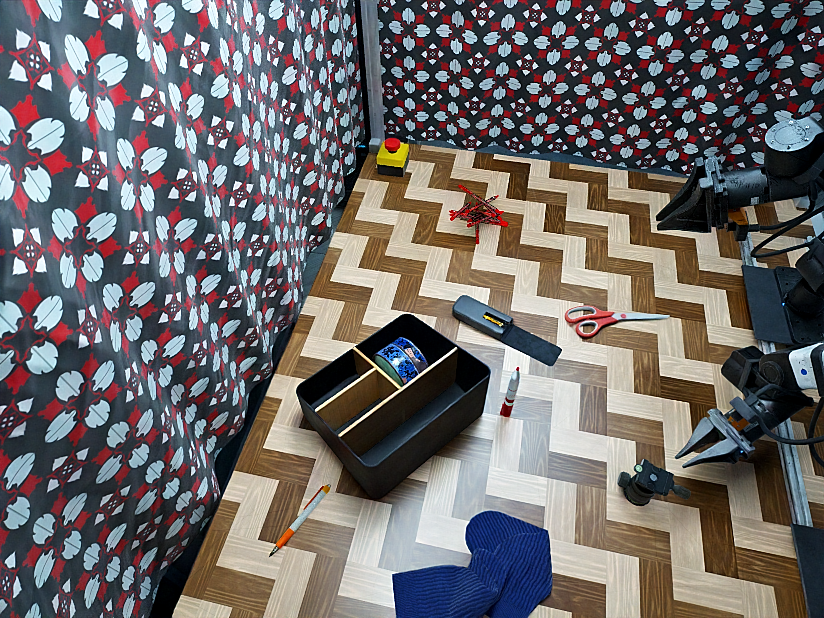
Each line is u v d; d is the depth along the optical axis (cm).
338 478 95.6
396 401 93.6
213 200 80.9
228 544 89.2
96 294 60.6
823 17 111.8
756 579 85.5
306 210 119.3
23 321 49.5
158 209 68.9
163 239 70.5
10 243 46.7
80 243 57.3
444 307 118.0
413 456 90.6
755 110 129.6
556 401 104.3
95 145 55.5
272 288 105.1
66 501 61.7
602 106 136.1
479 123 144.5
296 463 97.3
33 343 51.1
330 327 115.1
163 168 67.4
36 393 53.0
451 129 149.2
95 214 57.5
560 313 116.8
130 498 71.4
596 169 145.3
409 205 137.5
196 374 83.3
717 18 115.7
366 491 92.3
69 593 63.6
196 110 72.8
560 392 105.5
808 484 94.4
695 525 90.4
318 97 113.6
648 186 141.1
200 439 90.8
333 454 98.3
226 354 93.4
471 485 94.7
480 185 141.8
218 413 92.8
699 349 111.1
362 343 102.6
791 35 115.8
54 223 53.4
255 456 98.2
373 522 91.1
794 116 125.8
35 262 49.7
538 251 127.7
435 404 103.7
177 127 67.5
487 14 122.9
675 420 101.8
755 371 89.2
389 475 88.4
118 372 63.0
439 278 123.0
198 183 73.5
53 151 51.1
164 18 63.6
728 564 86.8
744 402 82.8
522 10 122.6
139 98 60.7
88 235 57.8
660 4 115.4
